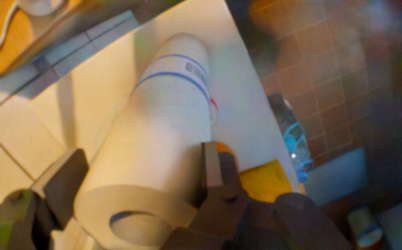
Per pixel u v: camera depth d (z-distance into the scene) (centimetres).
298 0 94.0
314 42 103.9
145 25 28.8
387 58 105.9
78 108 35.1
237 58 31.1
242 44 30.1
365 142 135.4
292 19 98.7
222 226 6.0
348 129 130.1
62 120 36.3
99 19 53.7
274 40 104.3
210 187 7.8
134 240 10.9
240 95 34.0
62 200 8.9
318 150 138.3
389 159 143.7
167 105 13.2
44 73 40.6
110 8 45.9
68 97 34.1
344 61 108.3
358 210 165.3
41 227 7.4
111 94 33.9
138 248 10.9
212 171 8.6
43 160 34.6
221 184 7.9
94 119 36.2
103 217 9.6
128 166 9.0
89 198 8.9
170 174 9.2
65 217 8.9
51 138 37.9
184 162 10.2
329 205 167.6
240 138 38.0
